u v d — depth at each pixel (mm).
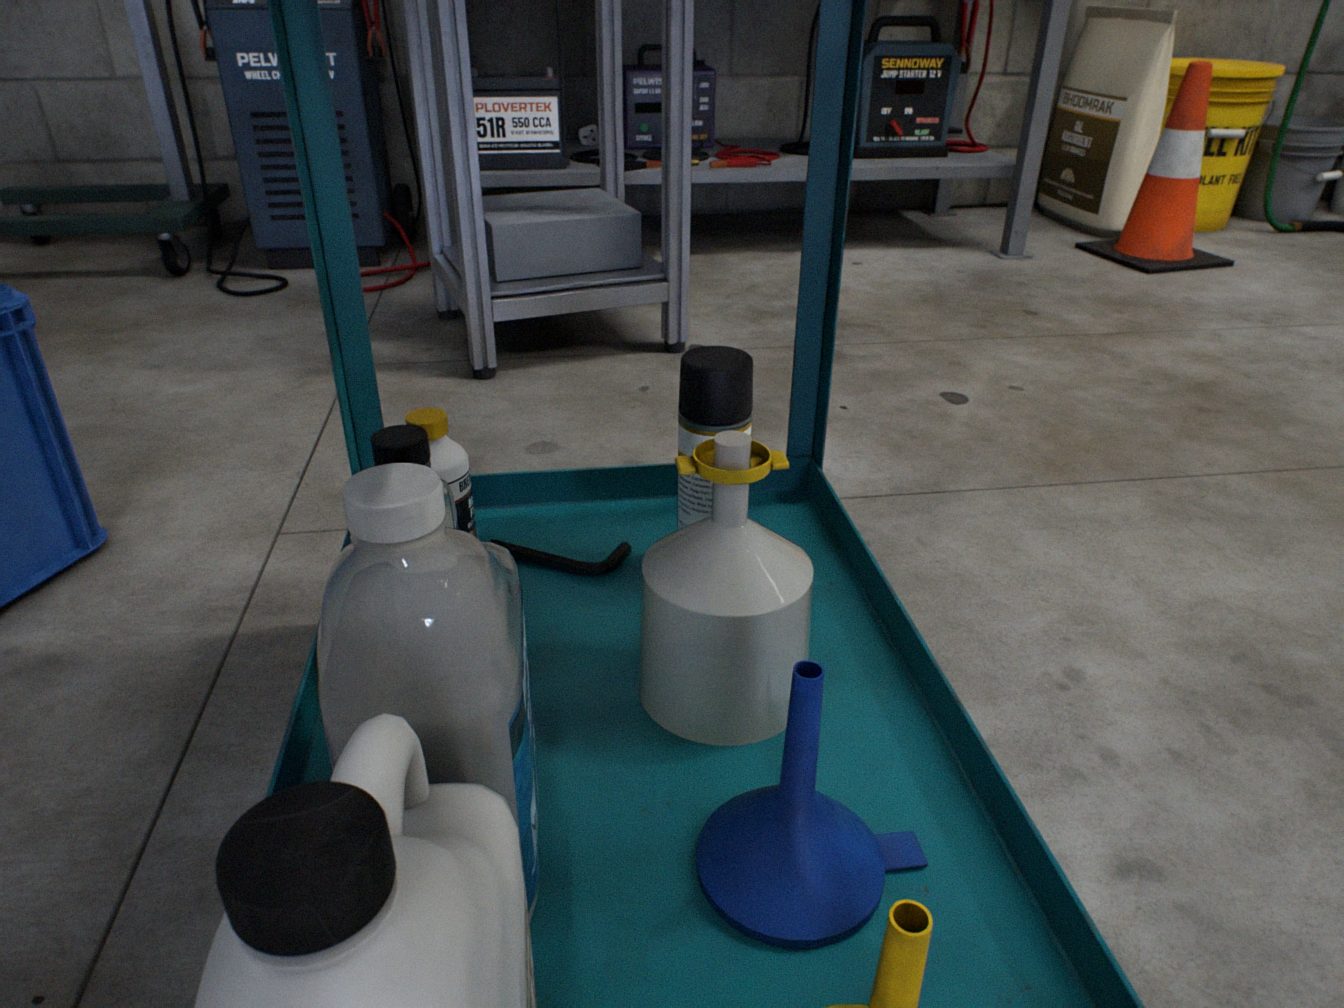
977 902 584
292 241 2237
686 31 1530
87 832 792
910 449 1443
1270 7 2764
